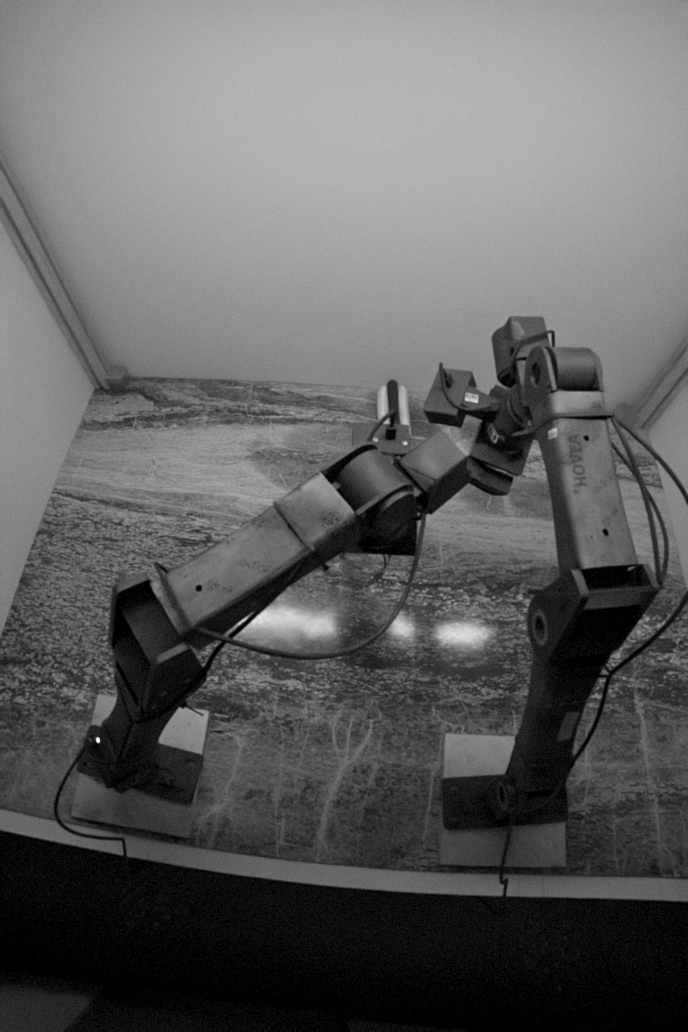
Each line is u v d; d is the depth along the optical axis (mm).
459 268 762
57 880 1216
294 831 670
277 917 1188
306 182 658
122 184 671
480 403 592
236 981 1116
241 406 1022
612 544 409
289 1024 960
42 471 894
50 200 695
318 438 983
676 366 838
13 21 505
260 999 1098
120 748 482
